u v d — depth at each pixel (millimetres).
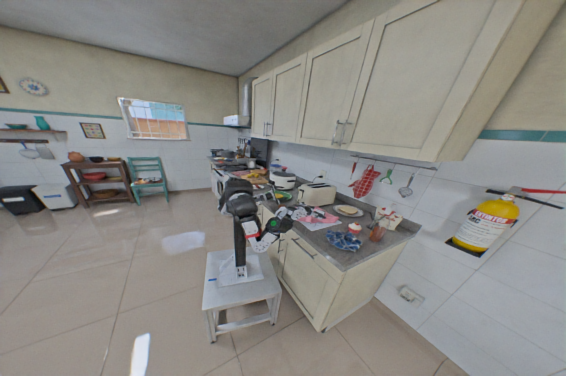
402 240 920
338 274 790
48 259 1538
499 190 720
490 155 724
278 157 2189
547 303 668
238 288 956
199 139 3029
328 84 977
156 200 2878
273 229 653
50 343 968
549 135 603
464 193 811
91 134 2350
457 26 533
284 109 1378
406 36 643
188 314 1165
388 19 675
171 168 3030
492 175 729
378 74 747
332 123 1001
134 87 2348
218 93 2849
